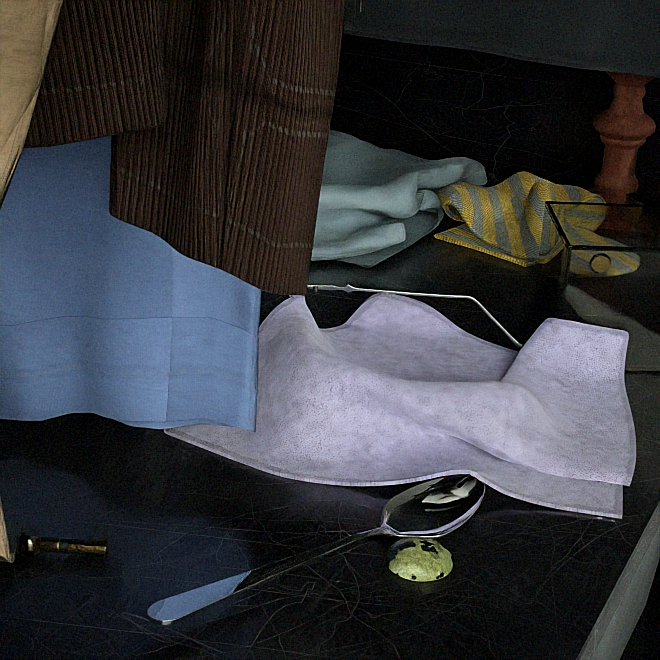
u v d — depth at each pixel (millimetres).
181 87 475
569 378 791
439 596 597
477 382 715
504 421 699
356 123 1197
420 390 700
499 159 1151
